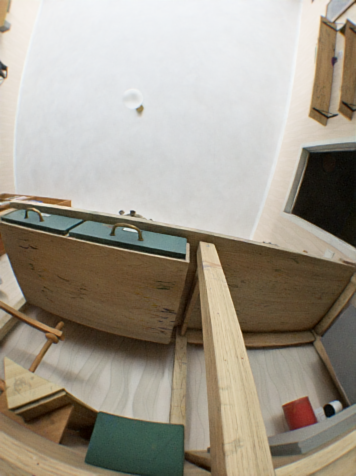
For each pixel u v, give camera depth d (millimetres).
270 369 693
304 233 1318
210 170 2073
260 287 703
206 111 1713
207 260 477
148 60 1348
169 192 2219
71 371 501
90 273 505
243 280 684
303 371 664
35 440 64
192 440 360
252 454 81
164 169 2076
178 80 1511
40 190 2144
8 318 505
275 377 645
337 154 1790
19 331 540
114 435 102
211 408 158
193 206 2304
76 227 486
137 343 747
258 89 1511
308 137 1258
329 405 355
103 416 120
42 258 486
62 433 103
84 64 1272
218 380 172
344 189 2035
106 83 1476
